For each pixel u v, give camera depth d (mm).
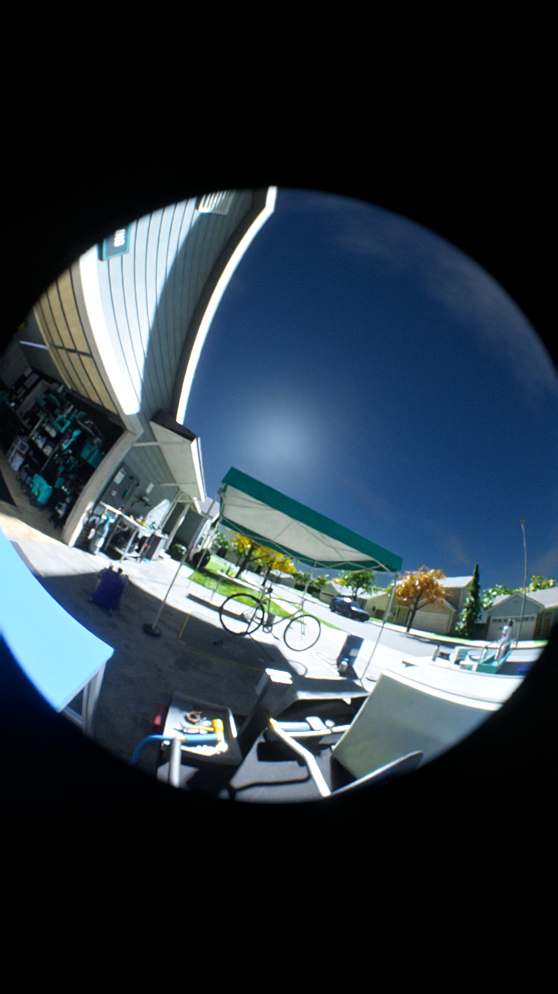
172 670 1010
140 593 2184
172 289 1233
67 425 2429
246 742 279
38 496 1594
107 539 2798
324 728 343
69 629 238
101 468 2189
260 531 4997
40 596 227
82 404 2677
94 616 992
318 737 313
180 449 3182
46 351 1400
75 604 911
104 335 959
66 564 1302
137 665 822
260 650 2290
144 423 2607
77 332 909
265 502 2234
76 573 1341
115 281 571
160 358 2032
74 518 1837
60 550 1414
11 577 149
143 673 778
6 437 1268
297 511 2334
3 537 194
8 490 957
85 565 1679
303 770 161
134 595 1990
